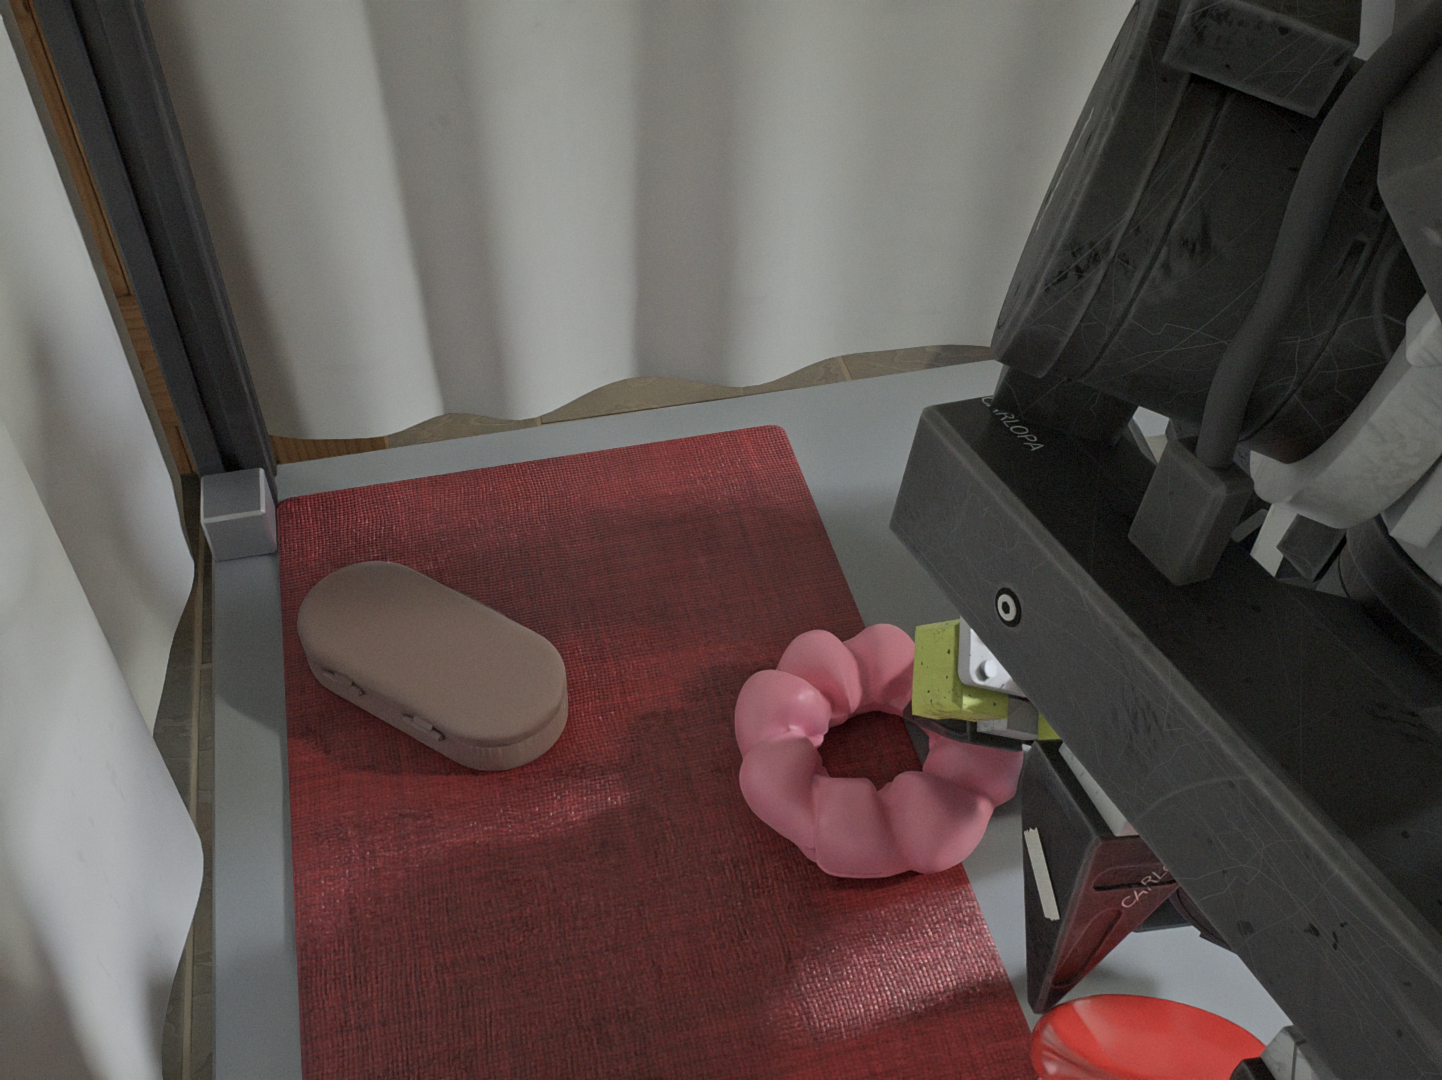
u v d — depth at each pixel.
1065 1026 0.288
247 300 0.621
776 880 0.520
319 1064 0.469
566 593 0.614
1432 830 0.166
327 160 0.576
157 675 0.571
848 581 0.624
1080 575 0.194
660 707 0.573
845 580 0.622
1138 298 0.182
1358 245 0.175
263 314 0.626
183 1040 1.217
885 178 0.660
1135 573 0.195
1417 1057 0.156
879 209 0.672
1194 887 0.183
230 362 0.586
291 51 0.540
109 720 0.433
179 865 0.493
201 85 0.545
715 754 0.558
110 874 0.436
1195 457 0.187
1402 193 0.149
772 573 0.624
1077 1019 0.292
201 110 0.554
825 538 0.639
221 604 0.608
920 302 0.717
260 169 0.574
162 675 0.577
